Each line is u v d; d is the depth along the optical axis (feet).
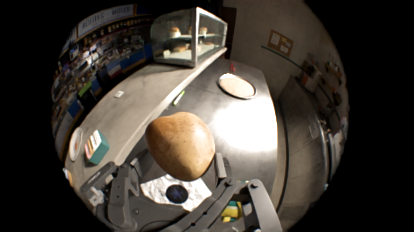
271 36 3.789
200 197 0.804
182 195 0.810
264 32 3.893
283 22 2.399
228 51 6.211
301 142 2.500
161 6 7.955
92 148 0.405
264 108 1.899
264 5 2.214
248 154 1.211
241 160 1.155
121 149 0.629
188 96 2.048
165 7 8.709
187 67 1.760
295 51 3.321
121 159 0.610
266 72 5.909
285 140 4.145
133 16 5.398
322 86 1.962
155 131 0.258
